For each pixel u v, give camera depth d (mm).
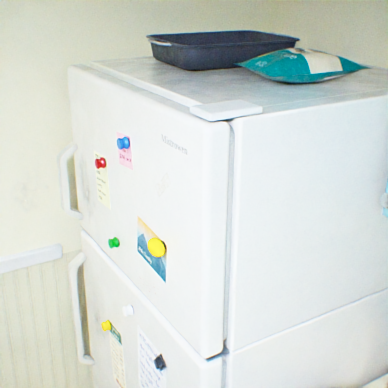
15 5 1381
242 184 956
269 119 938
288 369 1214
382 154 1134
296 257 1099
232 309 1056
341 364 1322
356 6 1512
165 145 1015
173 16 1622
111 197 1323
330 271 1174
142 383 1391
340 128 1040
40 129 1524
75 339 1702
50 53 1468
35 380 1800
